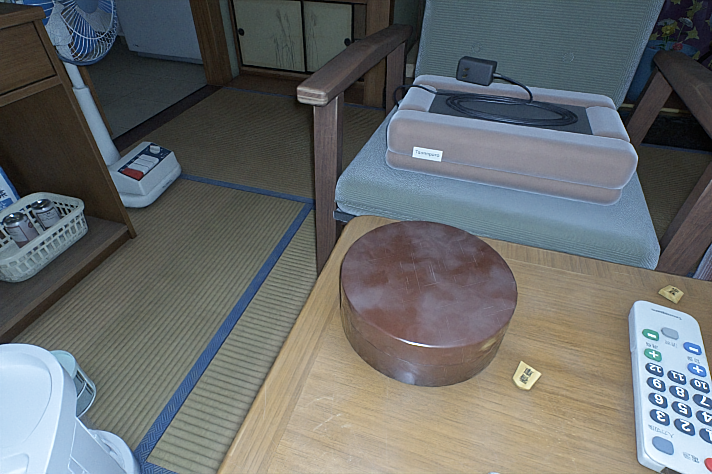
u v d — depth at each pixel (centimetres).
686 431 39.8
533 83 101.2
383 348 43.5
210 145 182.6
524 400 44.6
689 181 164.9
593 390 45.7
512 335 51.2
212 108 214.7
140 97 224.4
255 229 136.7
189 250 128.1
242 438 41.0
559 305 55.2
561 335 51.4
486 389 45.5
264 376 94.7
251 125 199.4
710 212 59.8
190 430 84.9
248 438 41.0
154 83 241.5
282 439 40.9
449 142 72.7
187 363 97.0
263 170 166.6
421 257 50.7
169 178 153.3
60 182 124.2
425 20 104.7
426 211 74.7
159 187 148.0
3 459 49.1
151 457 80.8
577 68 96.7
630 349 49.6
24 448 49.8
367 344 45.2
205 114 208.6
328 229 89.5
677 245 64.2
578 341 50.7
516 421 42.8
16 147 120.0
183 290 115.0
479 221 71.9
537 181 72.2
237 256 126.3
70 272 111.8
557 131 71.2
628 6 88.8
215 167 167.8
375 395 44.7
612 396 45.2
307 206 147.4
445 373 43.7
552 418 43.1
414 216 75.9
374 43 84.1
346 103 223.1
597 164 67.0
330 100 67.8
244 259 125.3
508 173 73.2
